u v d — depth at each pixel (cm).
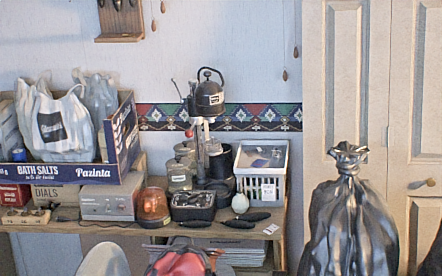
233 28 266.6
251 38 267.1
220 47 270.6
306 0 248.3
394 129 255.7
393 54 248.4
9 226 266.4
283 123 279.6
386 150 258.4
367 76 252.8
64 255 324.8
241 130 283.9
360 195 231.4
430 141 254.9
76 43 279.6
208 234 253.5
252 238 251.2
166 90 281.8
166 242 284.3
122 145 265.7
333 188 234.6
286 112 277.5
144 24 271.7
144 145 294.0
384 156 259.1
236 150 288.0
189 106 262.2
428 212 262.4
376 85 252.4
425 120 253.1
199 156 271.5
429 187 259.5
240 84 275.7
